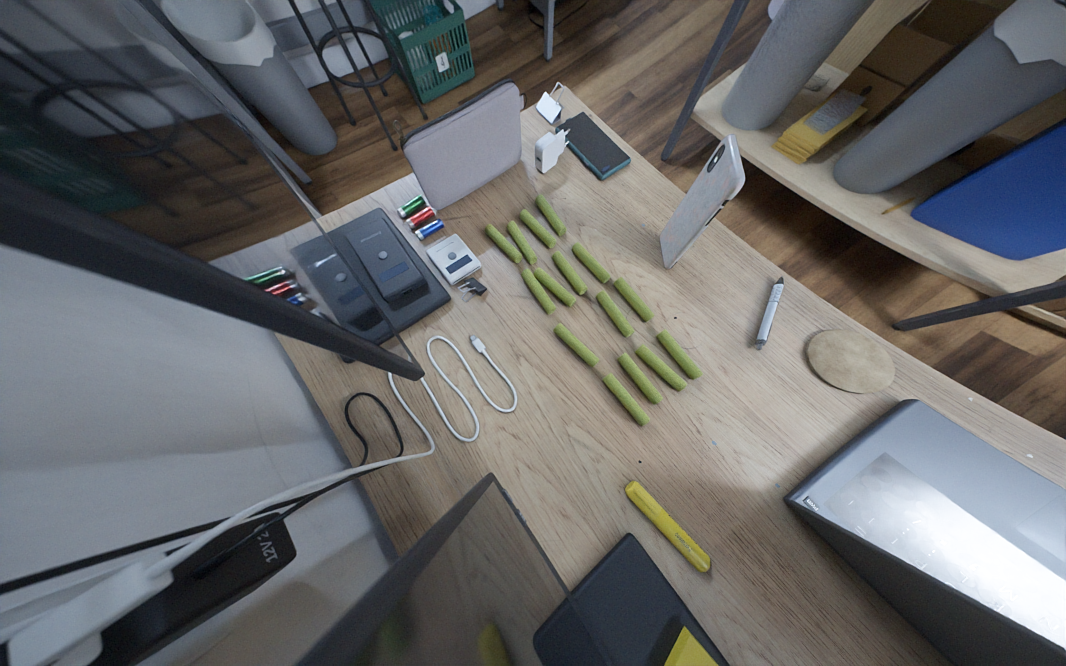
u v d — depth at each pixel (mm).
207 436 238
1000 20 876
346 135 1481
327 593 235
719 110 1268
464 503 146
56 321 228
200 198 132
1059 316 1139
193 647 169
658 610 273
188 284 97
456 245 398
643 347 349
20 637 120
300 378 376
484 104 359
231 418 263
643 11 1770
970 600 192
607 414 340
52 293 240
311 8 1426
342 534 276
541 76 1635
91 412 203
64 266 261
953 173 1136
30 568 157
